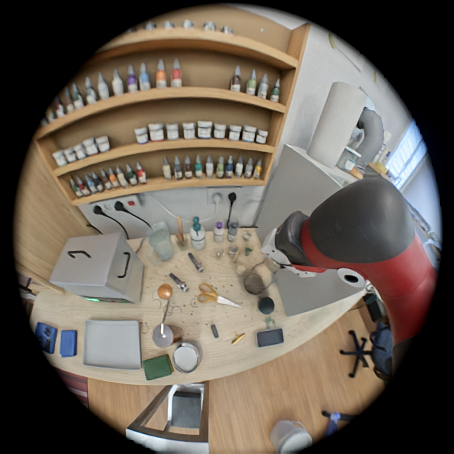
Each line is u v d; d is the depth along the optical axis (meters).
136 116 0.244
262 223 0.619
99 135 0.233
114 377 0.217
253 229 0.717
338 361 0.824
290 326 0.420
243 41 0.128
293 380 0.764
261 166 0.457
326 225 0.113
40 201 0.177
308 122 0.353
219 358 0.337
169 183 0.375
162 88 0.191
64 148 0.196
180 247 0.589
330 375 0.742
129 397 0.509
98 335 0.282
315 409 0.539
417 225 0.683
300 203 0.357
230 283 0.516
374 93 0.210
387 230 0.057
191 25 0.095
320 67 0.194
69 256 0.241
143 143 0.273
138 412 0.447
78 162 0.212
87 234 0.424
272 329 0.402
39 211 0.176
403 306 0.061
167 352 0.322
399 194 0.052
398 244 0.054
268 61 0.184
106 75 0.131
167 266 0.521
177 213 0.576
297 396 0.657
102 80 0.124
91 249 0.276
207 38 0.117
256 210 0.684
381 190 0.061
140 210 0.503
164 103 0.245
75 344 0.222
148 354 0.302
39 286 0.189
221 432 0.459
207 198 0.546
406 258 0.055
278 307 0.468
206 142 0.309
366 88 0.207
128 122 0.247
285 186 0.416
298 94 0.275
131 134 0.276
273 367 0.856
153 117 0.264
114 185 0.333
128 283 0.345
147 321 0.372
